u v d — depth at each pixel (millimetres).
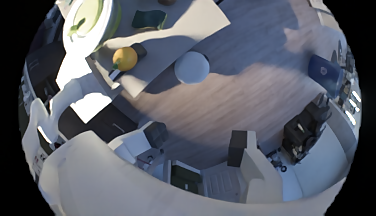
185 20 275
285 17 617
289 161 2072
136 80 392
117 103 1304
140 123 1541
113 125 1098
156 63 360
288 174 1830
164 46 326
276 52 962
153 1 218
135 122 1526
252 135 51
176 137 1762
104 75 817
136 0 202
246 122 1660
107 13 131
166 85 1213
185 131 1683
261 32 835
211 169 2557
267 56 1010
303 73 1095
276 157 2385
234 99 1375
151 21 248
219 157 2310
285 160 2204
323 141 1308
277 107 1515
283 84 1243
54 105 214
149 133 74
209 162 2431
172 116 1489
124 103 1314
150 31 287
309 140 1140
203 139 1834
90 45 169
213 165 2574
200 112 1473
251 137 50
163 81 1181
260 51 980
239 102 1408
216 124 1631
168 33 299
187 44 327
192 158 2238
